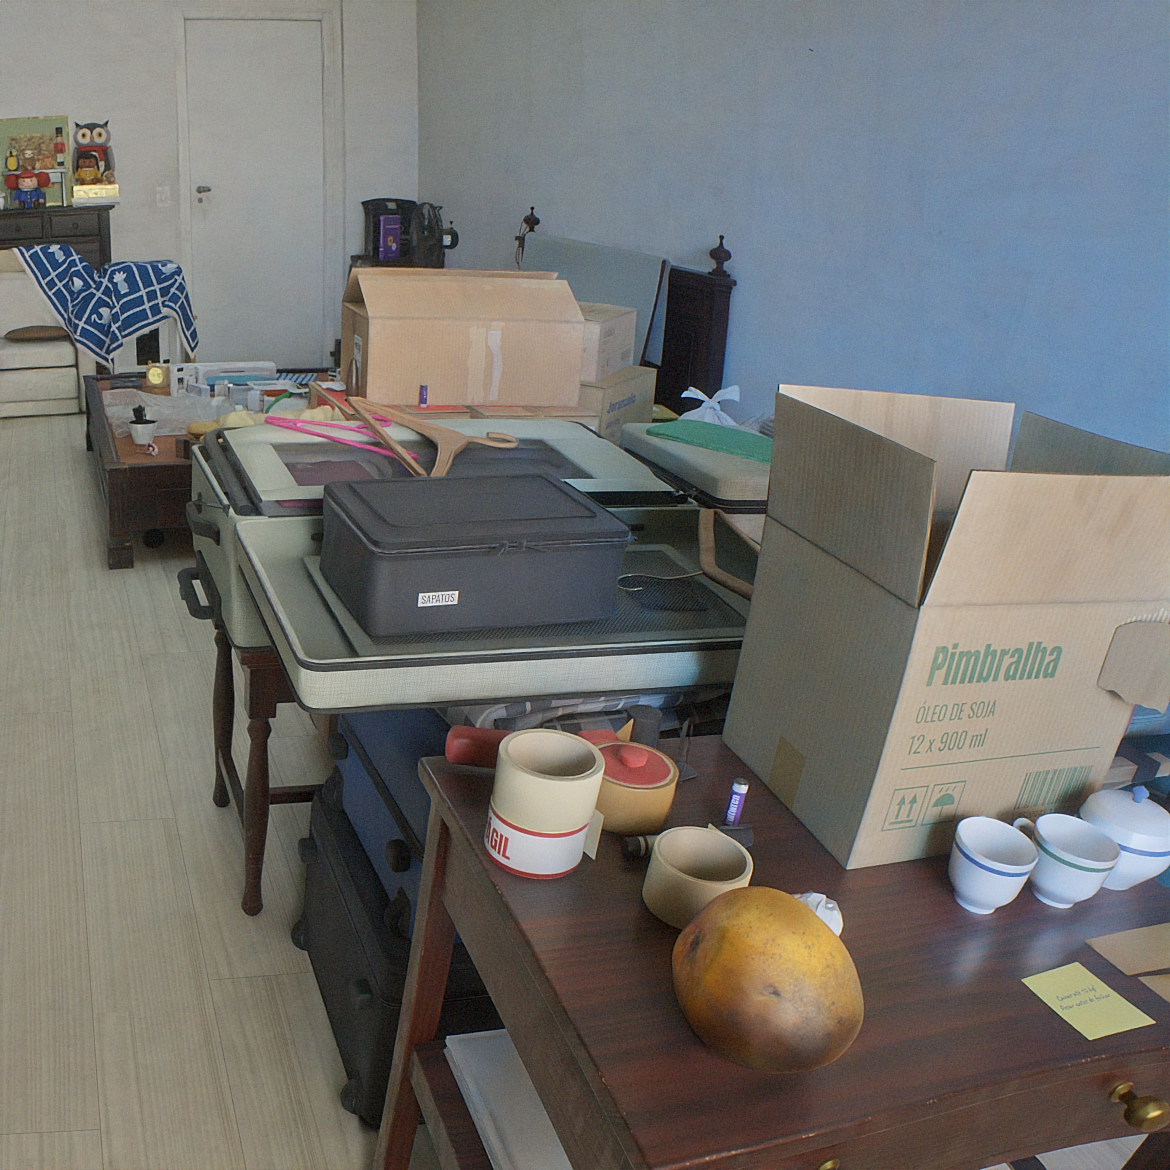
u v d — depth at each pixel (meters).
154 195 6.107
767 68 2.674
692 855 0.861
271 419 1.852
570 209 4.197
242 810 1.968
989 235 1.966
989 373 2.046
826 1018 0.601
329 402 2.420
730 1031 0.635
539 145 4.377
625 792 0.911
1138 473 0.761
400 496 1.358
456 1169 1.035
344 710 1.195
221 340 6.500
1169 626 0.717
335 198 6.101
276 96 5.851
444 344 2.264
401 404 2.330
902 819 0.827
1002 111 1.862
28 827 2.212
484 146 4.981
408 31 5.610
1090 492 0.665
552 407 2.302
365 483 1.403
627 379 2.770
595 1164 0.728
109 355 5.321
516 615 1.288
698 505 1.642
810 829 0.908
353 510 1.328
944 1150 0.667
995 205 1.930
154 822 2.203
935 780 0.810
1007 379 1.990
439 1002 1.168
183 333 5.312
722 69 2.908
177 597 3.278
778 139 2.711
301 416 1.896
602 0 3.553
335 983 1.604
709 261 3.236
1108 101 1.643
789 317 2.846
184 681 2.768
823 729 0.885
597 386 2.672
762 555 0.972
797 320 2.808
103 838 2.162
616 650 1.162
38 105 5.860
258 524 1.552
